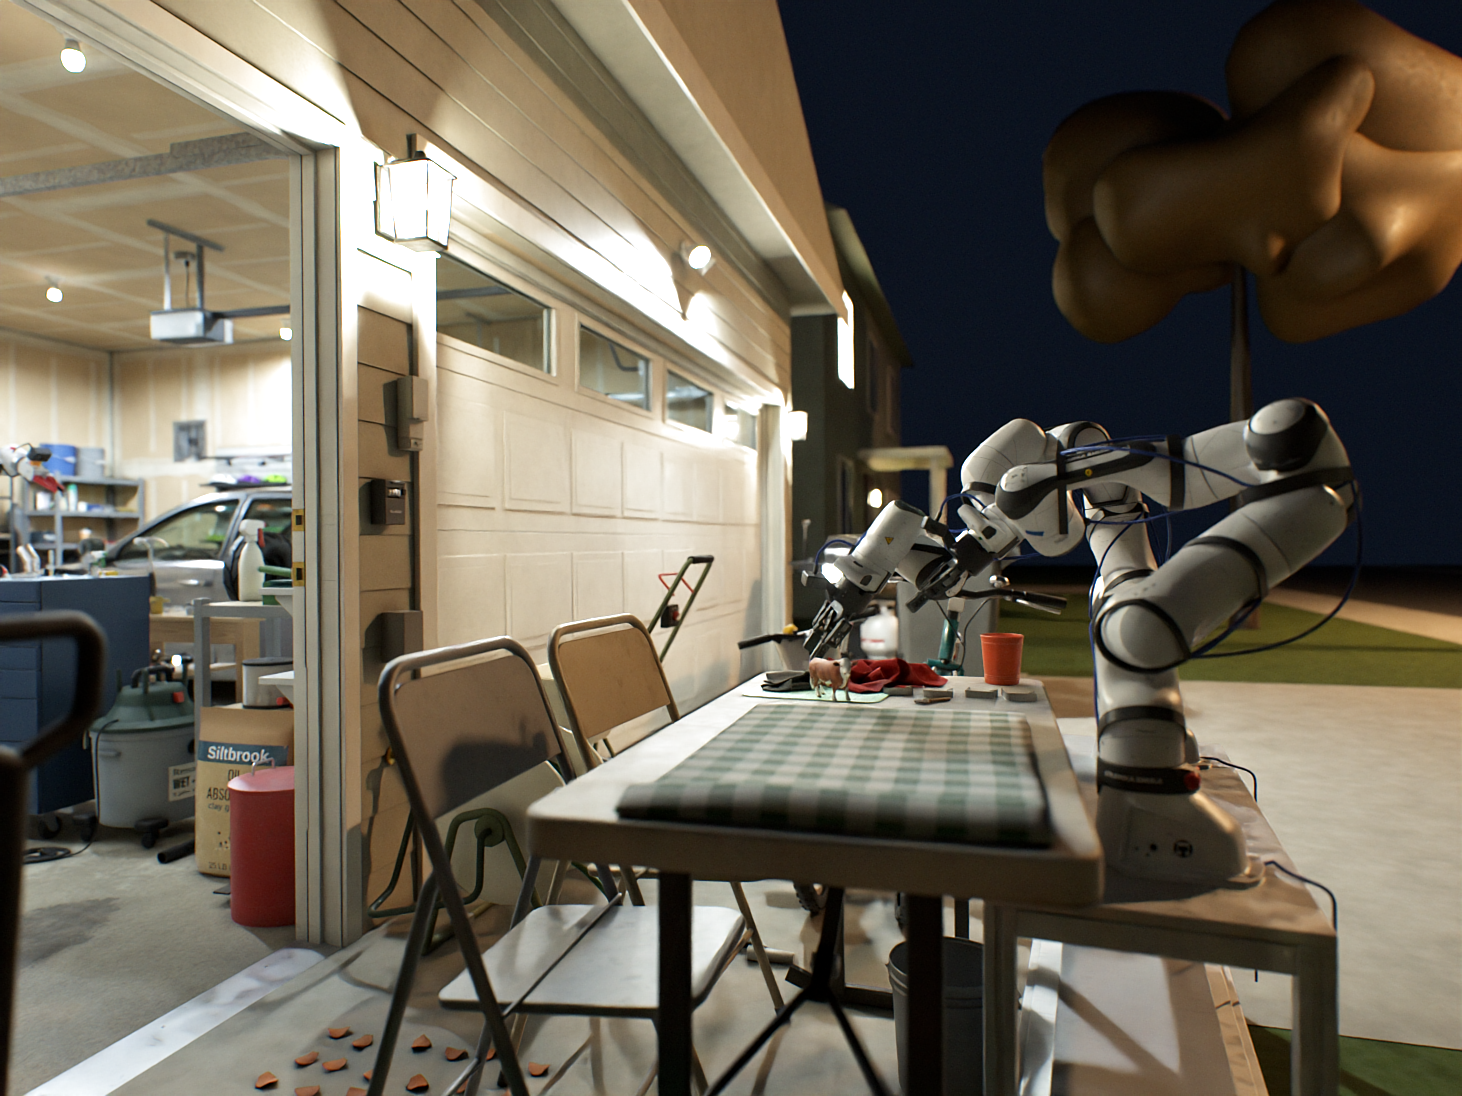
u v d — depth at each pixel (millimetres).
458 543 3266
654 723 5145
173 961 2375
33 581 3282
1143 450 1402
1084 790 1729
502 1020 1203
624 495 4729
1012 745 1351
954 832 934
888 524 1824
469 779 1346
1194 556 1309
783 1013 1121
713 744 1381
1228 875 1260
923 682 1933
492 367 3494
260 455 9227
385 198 2617
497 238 3416
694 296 5402
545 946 1424
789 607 7848
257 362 9251
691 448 5794
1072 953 1804
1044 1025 1735
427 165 2549
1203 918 1140
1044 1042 1676
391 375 2676
